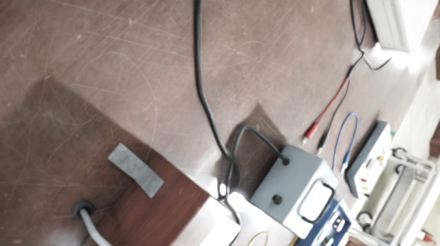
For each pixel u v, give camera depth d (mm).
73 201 329
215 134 440
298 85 537
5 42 239
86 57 298
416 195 5016
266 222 596
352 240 3394
